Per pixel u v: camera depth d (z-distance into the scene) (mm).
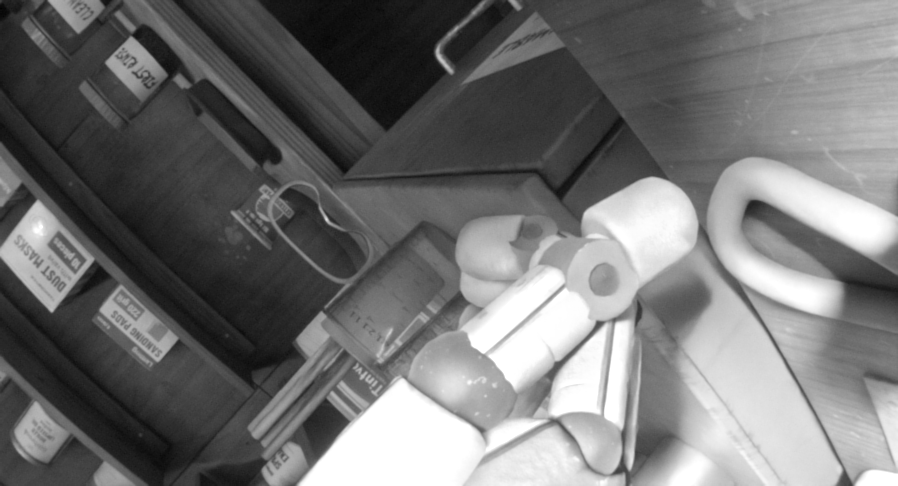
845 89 139
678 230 105
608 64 219
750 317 334
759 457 346
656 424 452
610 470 99
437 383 98
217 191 1131
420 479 91
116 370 1083
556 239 137
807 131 164
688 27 171
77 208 1011
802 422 366
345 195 656
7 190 879
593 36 212
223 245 1143
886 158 143
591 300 103
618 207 107
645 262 104
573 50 229
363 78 1210
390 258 449
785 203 170
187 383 1134
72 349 1049
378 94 1223
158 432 1118
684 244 107
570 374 109
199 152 1113
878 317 178
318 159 699
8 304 979
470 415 98
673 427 418
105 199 1056
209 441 1162
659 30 183
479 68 574
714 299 322
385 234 672
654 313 307
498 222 145
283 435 595
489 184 305
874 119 137
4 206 886
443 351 101
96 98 703
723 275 323
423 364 101
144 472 1005
